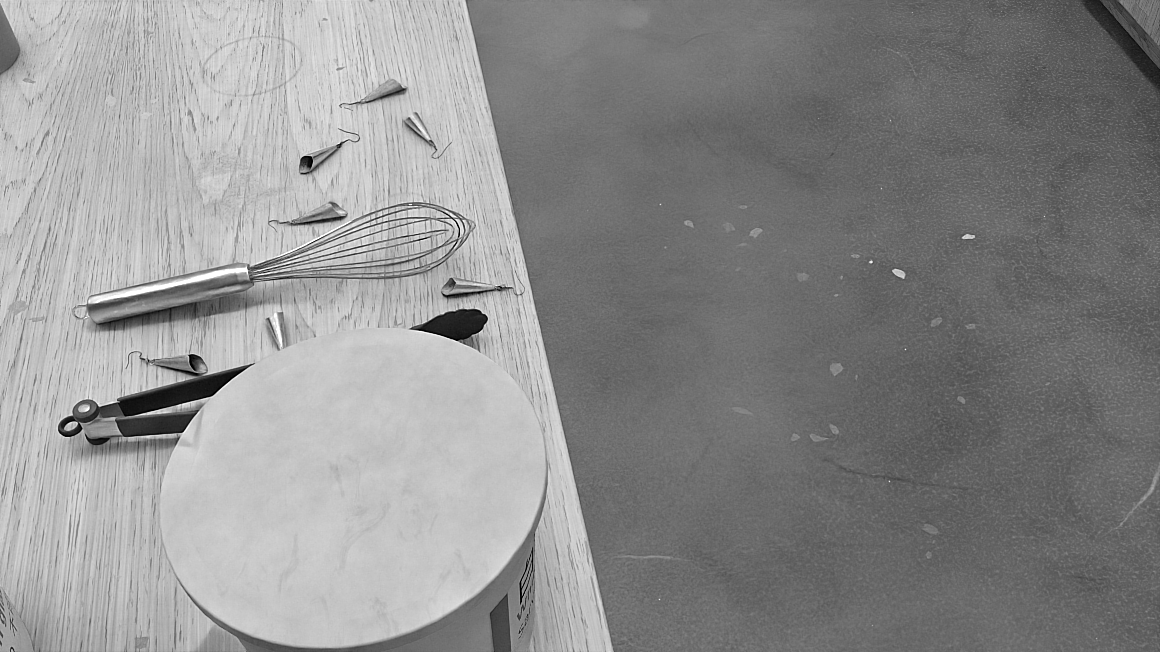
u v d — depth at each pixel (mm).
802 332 1805
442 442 583
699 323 1826
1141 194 1973
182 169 953
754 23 2346
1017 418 1680
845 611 1494
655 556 1558
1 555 719
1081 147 2057
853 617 1488
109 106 1012
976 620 1478
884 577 1523
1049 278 1856
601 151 2107
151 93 1022
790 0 2393
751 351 1784
